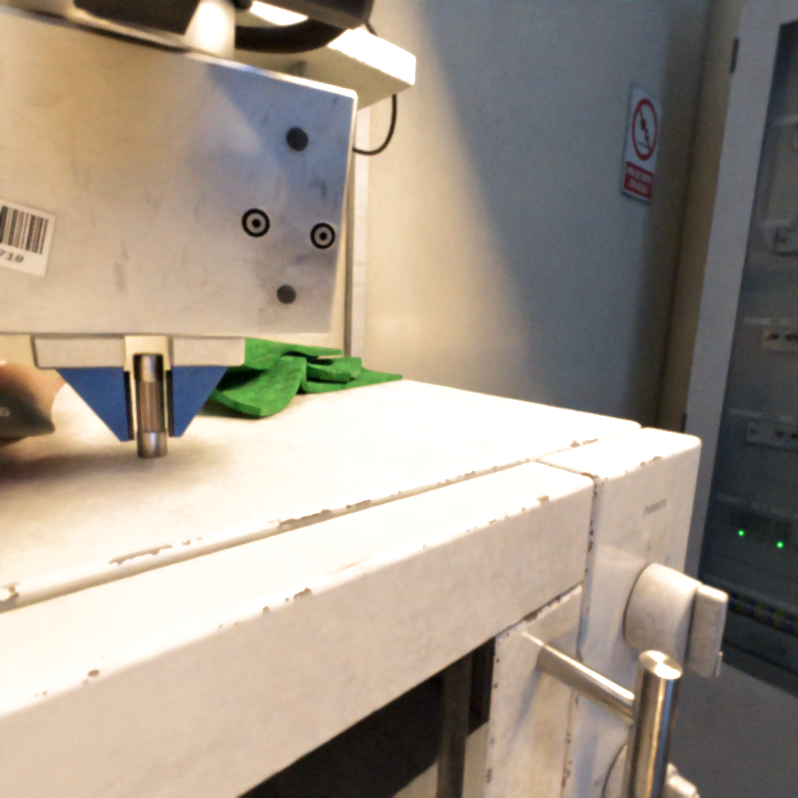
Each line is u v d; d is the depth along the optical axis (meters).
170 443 0.205
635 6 1.040
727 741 1.103
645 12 1.069
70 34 0.114
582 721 0.214
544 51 0.871
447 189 0.771
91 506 0.139
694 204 1.340
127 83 0.122
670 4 1.134
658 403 1.437
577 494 0.180
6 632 0.088
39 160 0.121
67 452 0.188
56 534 0.122
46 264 0.131
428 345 0.795
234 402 0.255
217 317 0.157
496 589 0.155
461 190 0.791
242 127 0.136
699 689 1.137
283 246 0.156
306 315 0.169
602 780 0.241
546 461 0.210
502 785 0.176
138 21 0.114
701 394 1.084
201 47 0.127
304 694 0.111
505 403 0.331
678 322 1.394
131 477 0.164
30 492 0.148
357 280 0.668
